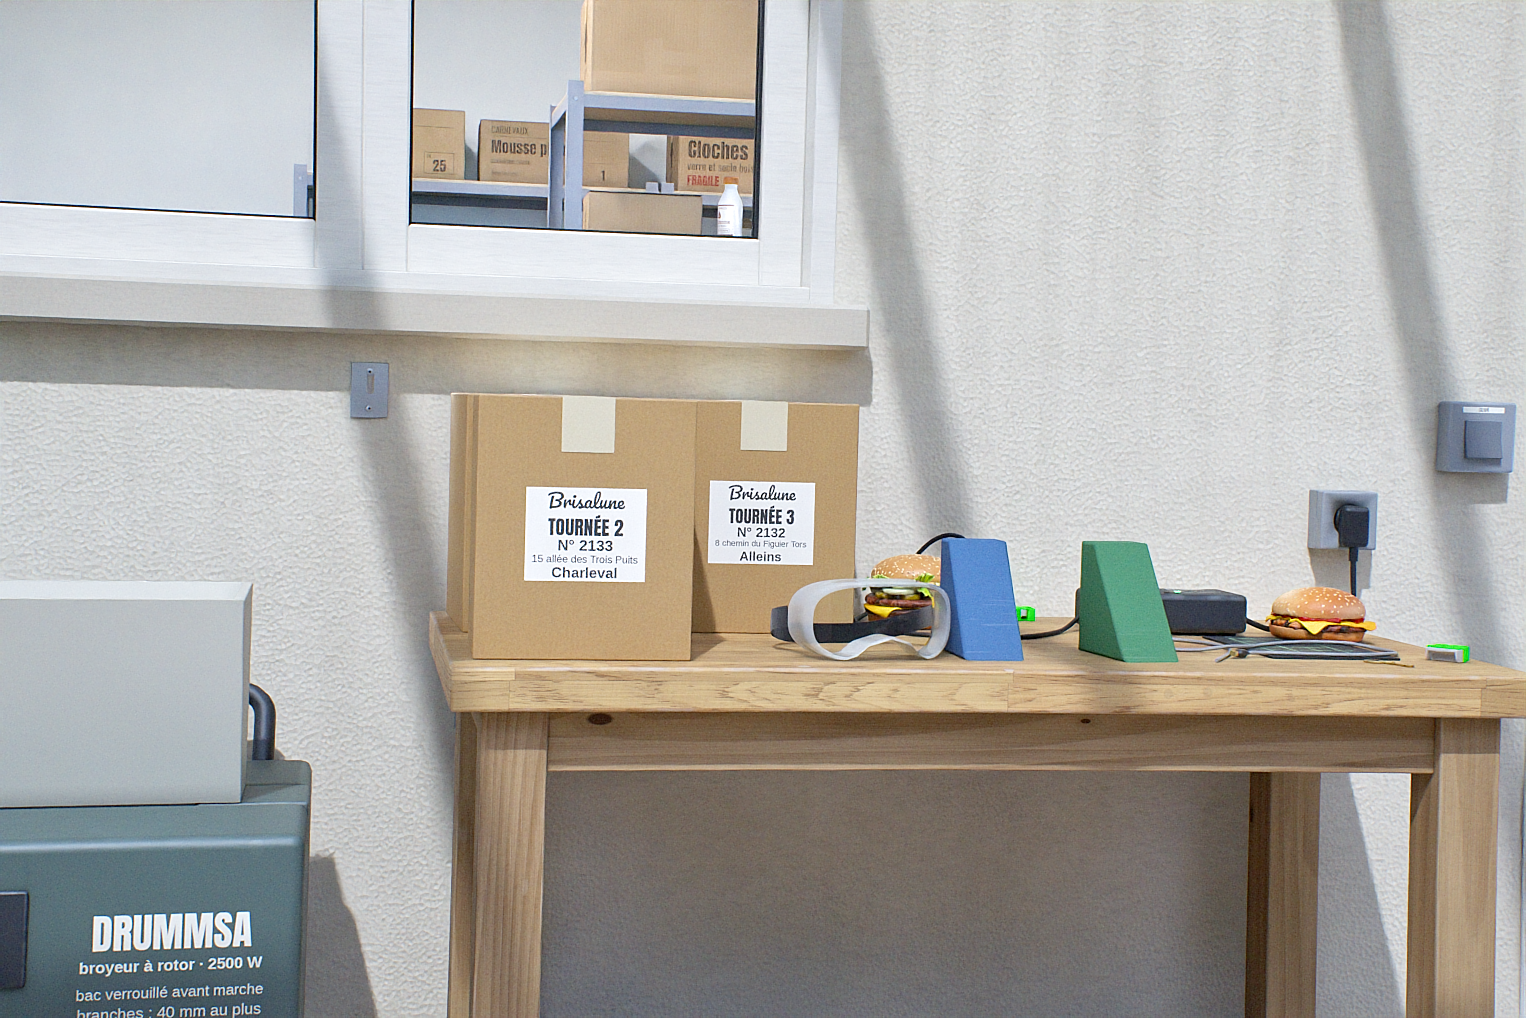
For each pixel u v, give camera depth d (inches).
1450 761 84.69
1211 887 103.10
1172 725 83.18
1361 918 104.47
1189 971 103.08
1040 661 83.25
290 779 85.42
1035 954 101.73
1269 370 102.47
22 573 93.02
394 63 96.49
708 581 89.61
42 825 75.98
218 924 74.62
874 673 79.33
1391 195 103.11
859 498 99.28
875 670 79.37
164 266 93.41
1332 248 102.73
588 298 94.77
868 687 79.31
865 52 98.39
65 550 93.27
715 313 95.73
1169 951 102.87
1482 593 104.81
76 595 84.04
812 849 99.63
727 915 99.06
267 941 74.95
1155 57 100.79
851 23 98.22
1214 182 101.57
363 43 96.29
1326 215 102.60
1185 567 102.19
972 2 99.16
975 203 99.61
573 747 79.16
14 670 77.74
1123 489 101.48
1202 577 102.35
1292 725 84.03
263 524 94.64
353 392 94.90
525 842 78.54
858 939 100.20
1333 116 102.43
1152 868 102.55
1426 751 85.02
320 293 92.70
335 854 95.84
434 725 96.33
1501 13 103.61
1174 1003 103.02
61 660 77.91
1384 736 84.69
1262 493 102.68
